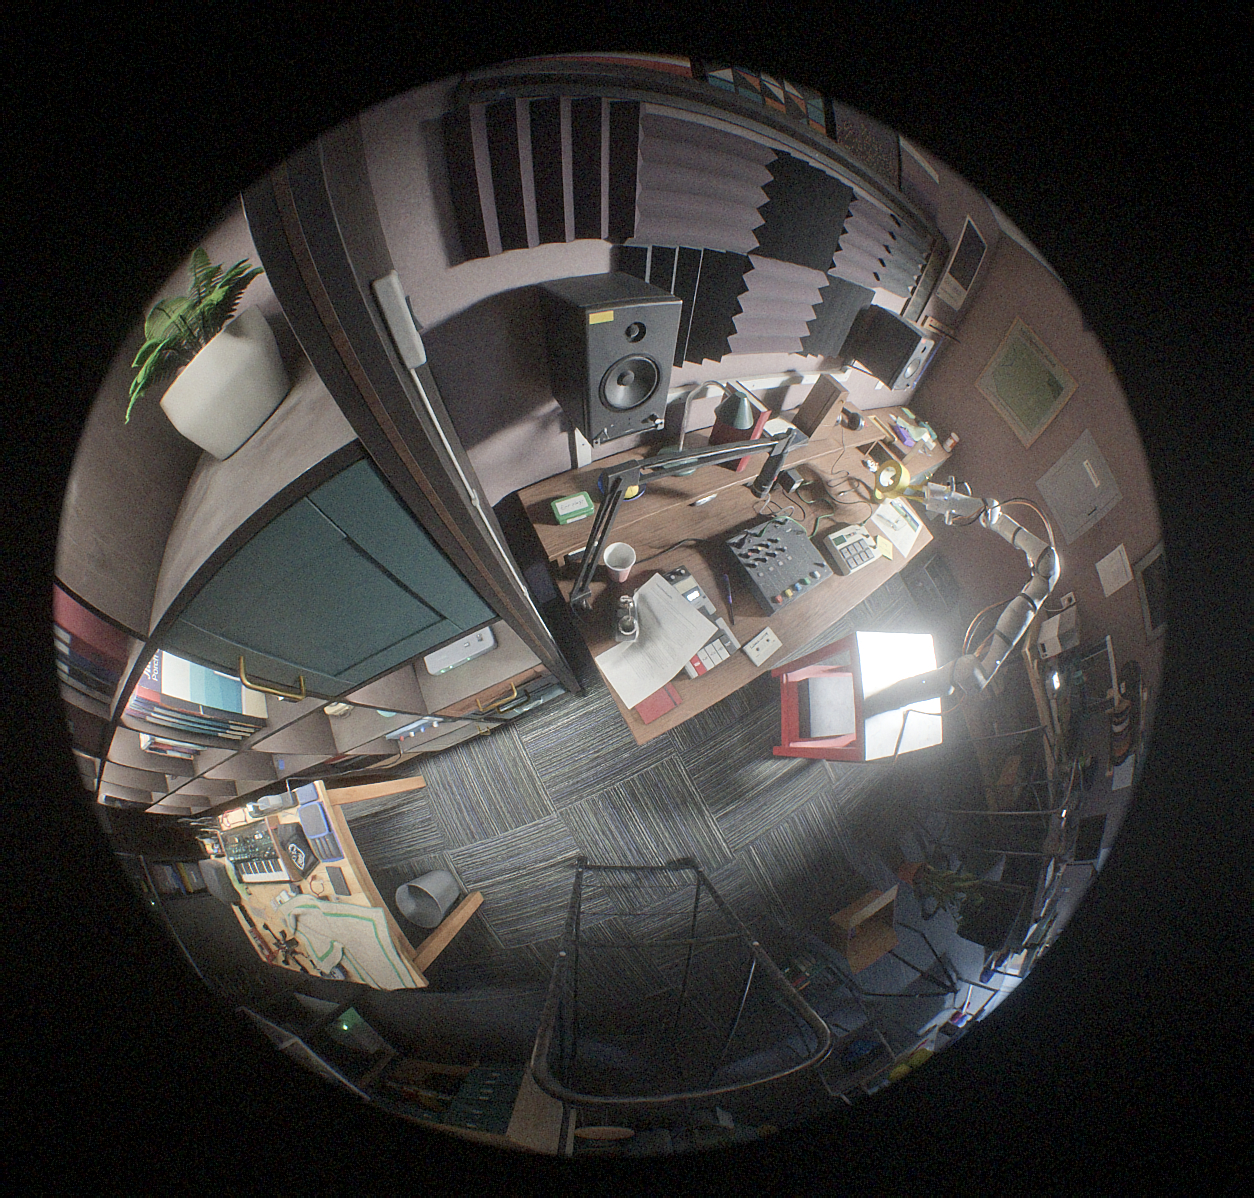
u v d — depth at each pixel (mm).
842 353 763
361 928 498
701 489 844
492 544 369
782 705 1377
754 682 1534
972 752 1298
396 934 561
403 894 940
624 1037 693
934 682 679
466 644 793
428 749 1206
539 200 236
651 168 203
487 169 150
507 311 420
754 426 715
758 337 655
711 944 1041
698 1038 725
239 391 133
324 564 232
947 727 1387
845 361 843
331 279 67
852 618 1657
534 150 141
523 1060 604
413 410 166
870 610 1676
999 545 1113
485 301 384
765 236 353
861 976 773
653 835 1280
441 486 233
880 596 1711
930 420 1257
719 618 815
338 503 191
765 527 863
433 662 776
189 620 144
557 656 825
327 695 414
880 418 1199
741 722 1465
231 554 148
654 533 960
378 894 632
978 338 609
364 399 139
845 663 1562
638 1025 807
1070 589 612
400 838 1213
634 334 364
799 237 352
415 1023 646
